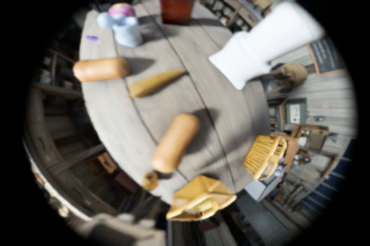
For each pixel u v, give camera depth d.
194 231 0.924
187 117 0.114
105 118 0.118
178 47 0.132
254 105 0.196
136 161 0.143
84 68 0.054
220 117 0.172
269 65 0.106
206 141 0.172
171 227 0.716
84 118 0.513
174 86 0.144
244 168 0.225
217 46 0.153
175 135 0.109
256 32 0.052
